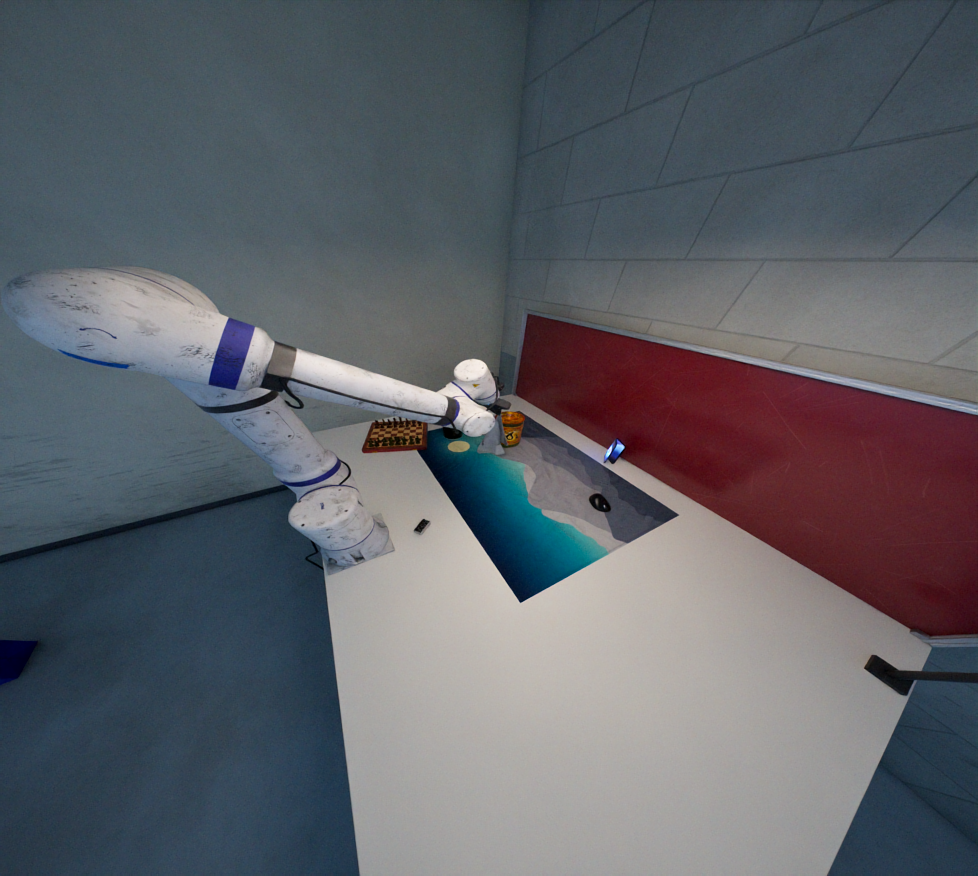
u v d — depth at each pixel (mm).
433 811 434
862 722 532
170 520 1768
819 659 618
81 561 1519
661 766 479
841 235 596
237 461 1689
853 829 843
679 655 618
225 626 1267
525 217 1299
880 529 650
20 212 794
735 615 692
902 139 502
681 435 973
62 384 1096
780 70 578
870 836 833
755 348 792
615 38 775
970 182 469
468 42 924
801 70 558
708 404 858
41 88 688
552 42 911
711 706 547
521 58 1002
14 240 822
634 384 1050
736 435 827
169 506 1709
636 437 1142
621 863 400
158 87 751
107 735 972
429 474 1127
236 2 715
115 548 1591
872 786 915
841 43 513
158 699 1054
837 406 629
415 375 1804
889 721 534
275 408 545
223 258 1038
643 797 451
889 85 492
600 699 552
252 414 514
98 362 290
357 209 1102
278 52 790
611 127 868
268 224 1026
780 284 700
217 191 920
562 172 1061
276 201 993
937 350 556
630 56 764
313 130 916
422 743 496
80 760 922
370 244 1202
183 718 1012
